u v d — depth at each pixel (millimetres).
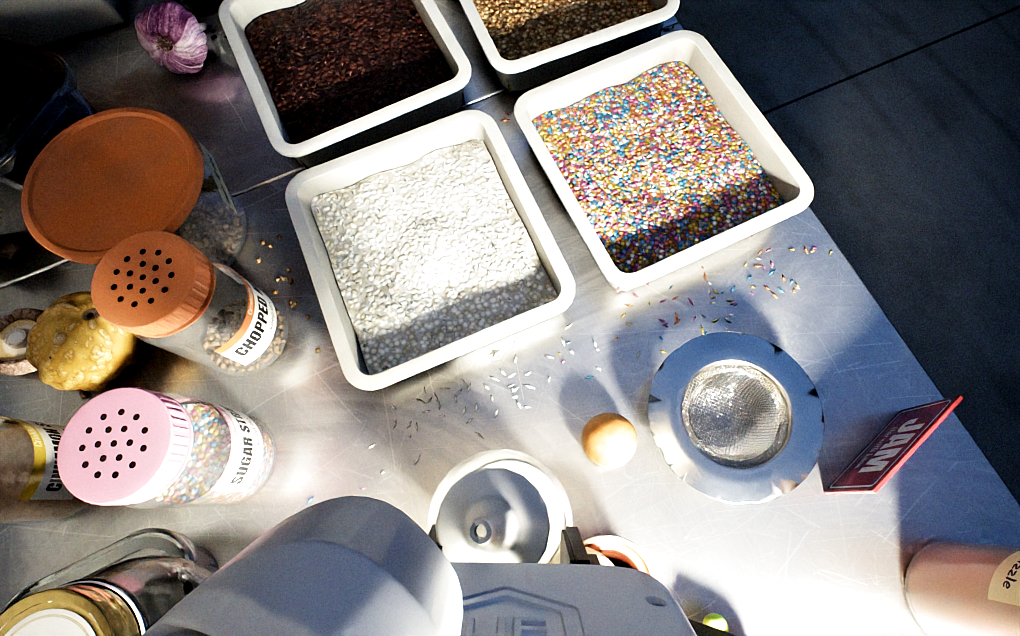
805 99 1547
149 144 389
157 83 511
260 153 483
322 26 496
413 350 400
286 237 457
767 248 438
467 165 444
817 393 368
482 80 499
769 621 358
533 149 426
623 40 479
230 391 418
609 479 388
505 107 489
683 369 374
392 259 425
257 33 495
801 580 364
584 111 458
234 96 503
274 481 396
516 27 488
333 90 475
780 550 370
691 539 374
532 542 218
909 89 1545
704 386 393
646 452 393
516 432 401
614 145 448
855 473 363
